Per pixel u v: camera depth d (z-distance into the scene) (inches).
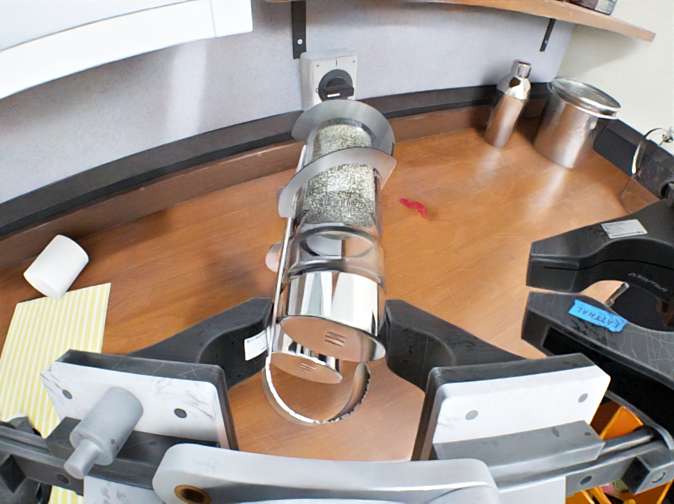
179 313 16.42
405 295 17.77
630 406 2.90
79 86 14.07
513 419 2.28
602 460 2.08
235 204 22.34
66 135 15.40
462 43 24.15
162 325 15.87
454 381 2.35
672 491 29.45
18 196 15.77
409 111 27.39
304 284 4.16
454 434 2.29
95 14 3.65
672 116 22.79
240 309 4.58
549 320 3.51
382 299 4.36
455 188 24.46
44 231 17.72
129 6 3.83
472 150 28.66
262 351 4.40
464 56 25.31
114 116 16.32
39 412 11.86
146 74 15.68
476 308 17.26
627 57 24.55
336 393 14.08
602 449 2.19
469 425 2.27
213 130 20.32
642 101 25.00
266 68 19.06
